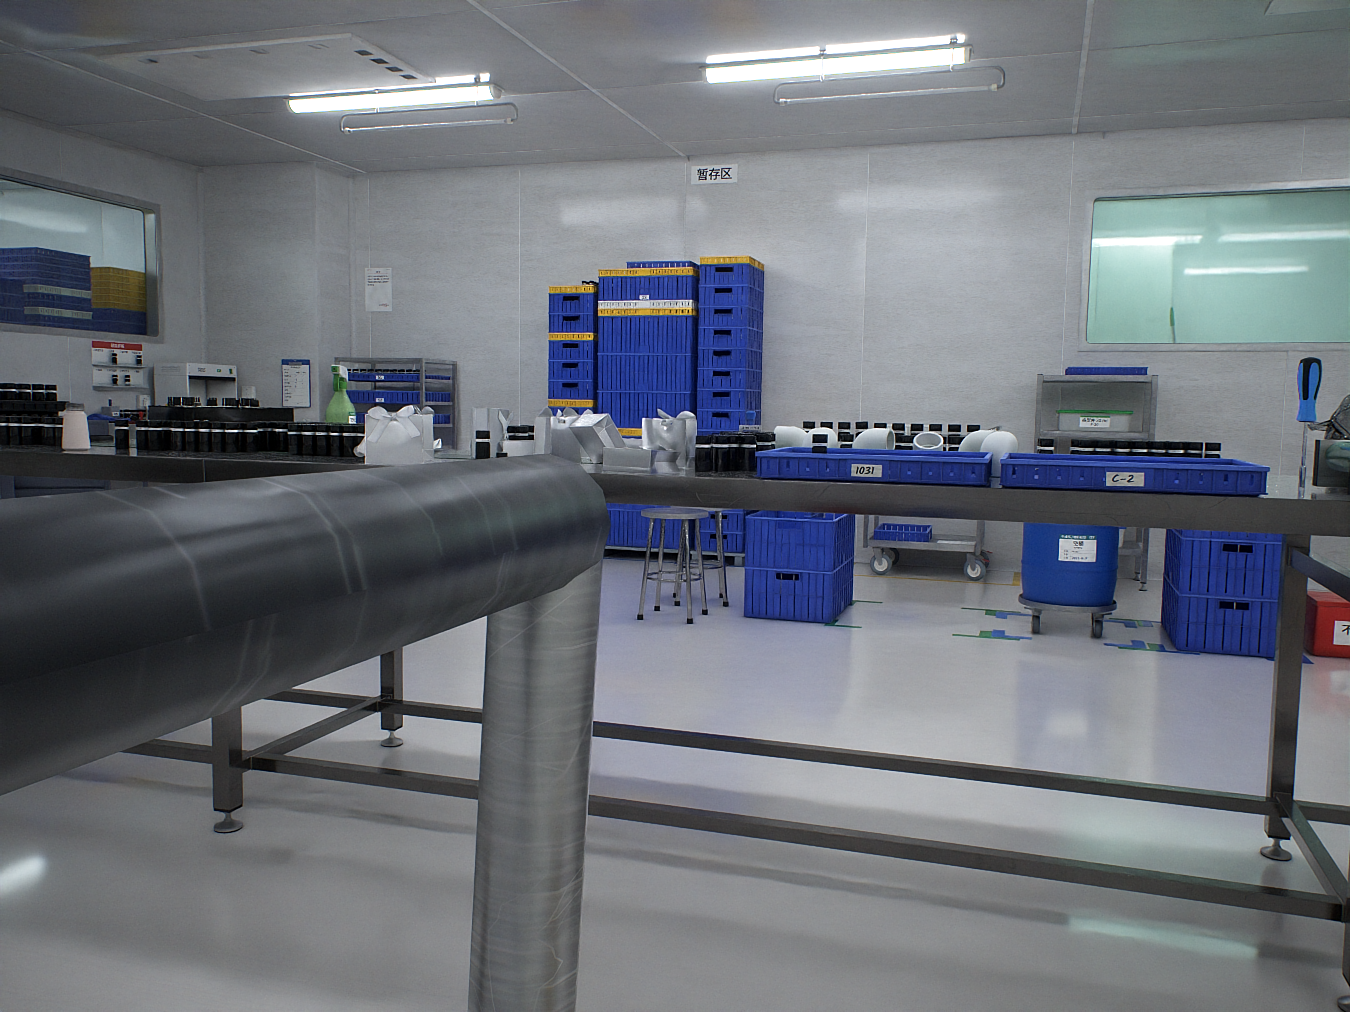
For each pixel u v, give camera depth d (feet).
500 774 0.684
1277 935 6.676
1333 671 13.582
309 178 24.177
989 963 6.256
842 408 22.365
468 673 12.690
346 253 25.314
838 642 14.706
